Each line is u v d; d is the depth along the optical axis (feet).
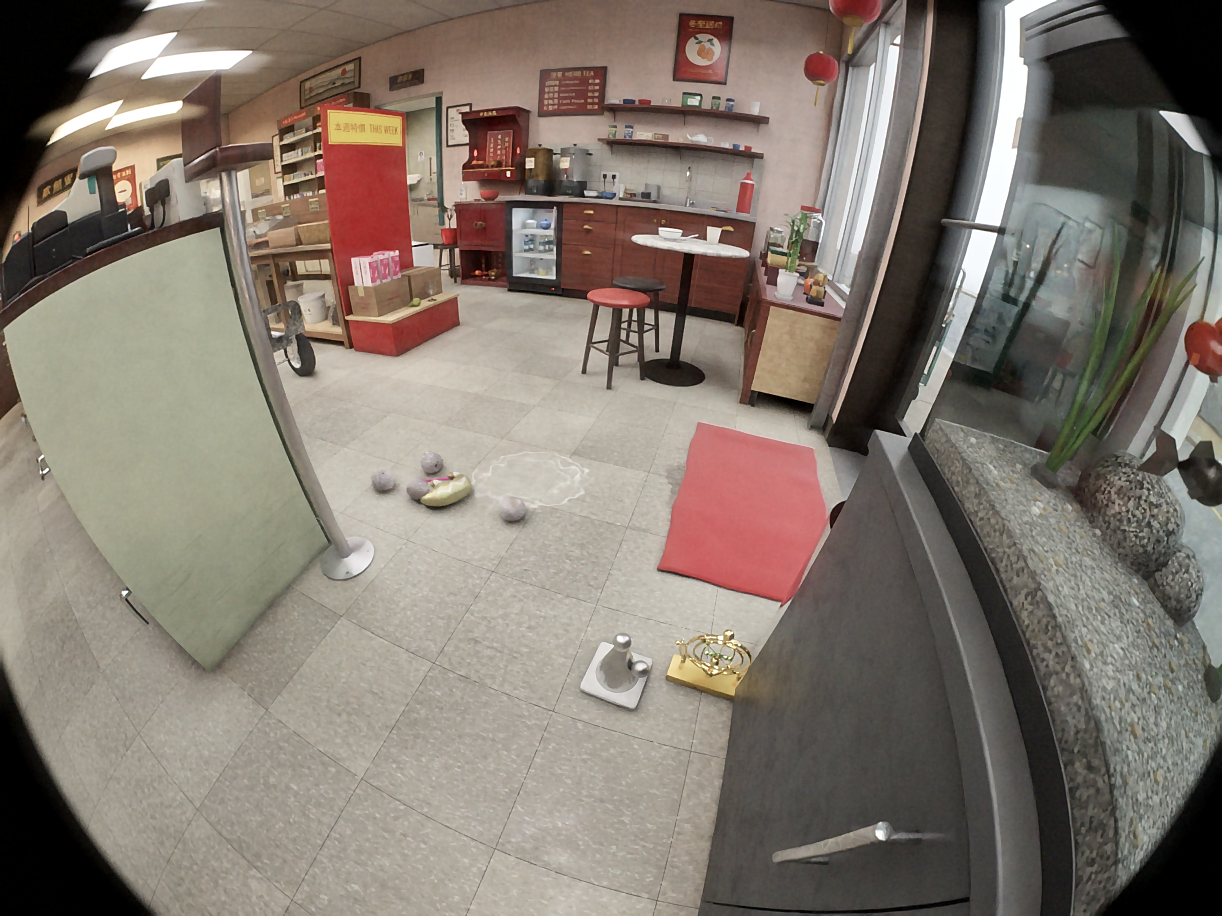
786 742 1.387
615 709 2.630
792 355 6.060
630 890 1.651
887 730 0.794
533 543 3.880
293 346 6.066
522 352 7.870
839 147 8.499
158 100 5.958
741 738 2.009
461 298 11.287
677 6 7.597
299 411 5.505
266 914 0.977
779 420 6.405
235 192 1.577
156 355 1.613
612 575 3.650
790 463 5.369
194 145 1.223
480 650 2.897
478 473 4.677
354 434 5.112
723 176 10.163
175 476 1.896
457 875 1.600
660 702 2.696
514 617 3.184
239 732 1.907
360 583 3.221
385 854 1.598
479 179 11.077
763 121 8.780
